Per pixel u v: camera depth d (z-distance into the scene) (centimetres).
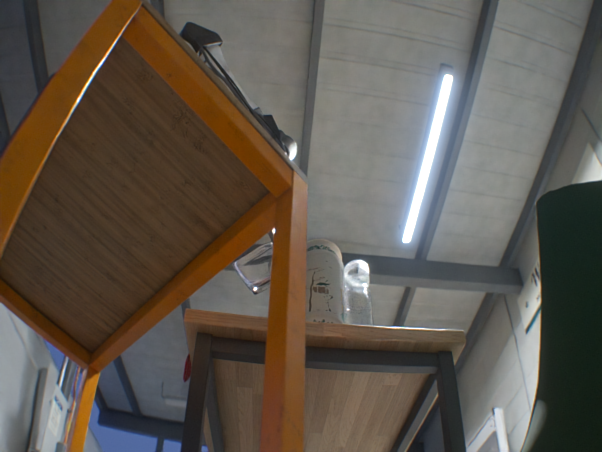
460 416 95.7
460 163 335.9
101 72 66.1
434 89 298.7
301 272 66.9
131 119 71.7
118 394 571.0
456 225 373.4
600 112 262.1
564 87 287.3
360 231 379.8
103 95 68.7
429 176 343.8
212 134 73.8
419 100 305.3
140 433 572.8
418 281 370.1
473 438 396.7
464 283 371.4
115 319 105.4
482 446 373.7
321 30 264.5
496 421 356.8
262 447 50.9
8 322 261.8
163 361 509.2
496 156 329.4
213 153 76.0
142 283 96.7
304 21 273.6
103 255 91.7
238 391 119.1
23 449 263.0
